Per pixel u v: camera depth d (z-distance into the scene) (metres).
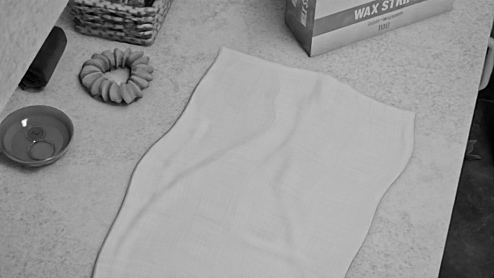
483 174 2.559
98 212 1.340
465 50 1.549
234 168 1.390
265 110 1.458
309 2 1.467
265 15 1.582
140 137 1.421
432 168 1.405
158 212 1.337
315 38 1.502
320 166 1.397
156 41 1.539
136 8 1.466
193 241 1.313
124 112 1.449
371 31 1.549
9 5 0.667
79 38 1.537
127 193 1.354
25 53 0.712
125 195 1.358
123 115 1.445
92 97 1.464
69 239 1.312
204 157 1.401
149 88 1.479
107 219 1.333
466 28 1.579
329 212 1.349
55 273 1.279
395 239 1.329
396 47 1.548
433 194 1.377
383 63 1.526
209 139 1.420
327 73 1.510
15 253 1.296
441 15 1.596
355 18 1.510
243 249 1.309
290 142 1.419
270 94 1.475
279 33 1.558
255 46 1.539
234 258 1.299
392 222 1.346
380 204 1.364
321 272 1.288
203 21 1.569
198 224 1.331
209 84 1.482
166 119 1.443
